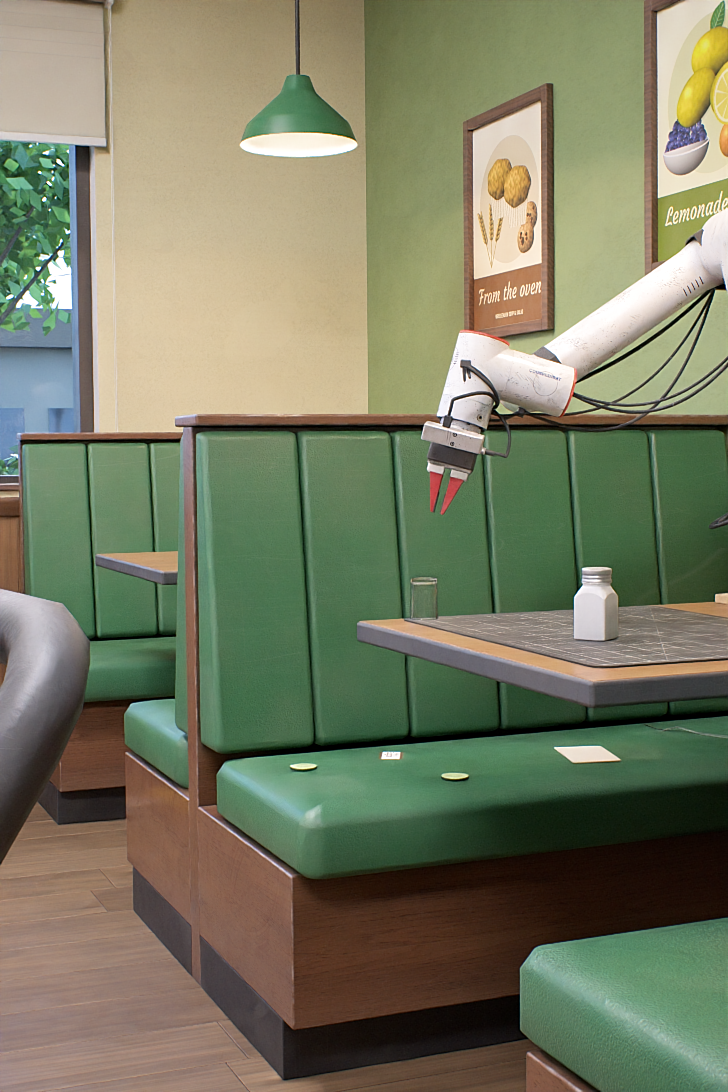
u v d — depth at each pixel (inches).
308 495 111.30
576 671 69.75
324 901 93.72
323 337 196.08
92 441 181.24
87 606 177.56
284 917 94.18
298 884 93.02
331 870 91.65
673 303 95.89
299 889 93.06
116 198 185.20
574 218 148.64
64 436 178.20
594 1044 59.95
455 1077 95.71
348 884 94.26
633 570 120.83
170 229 187.90
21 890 138.44
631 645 78.21
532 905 99.21
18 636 21.97
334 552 111.59
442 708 113.69
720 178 126.10
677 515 122.80
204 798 111.95
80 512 178.22
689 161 130.11
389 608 112.81
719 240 91.27
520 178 158.15
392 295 190.37
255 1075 96.34
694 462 123.85
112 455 180.23
